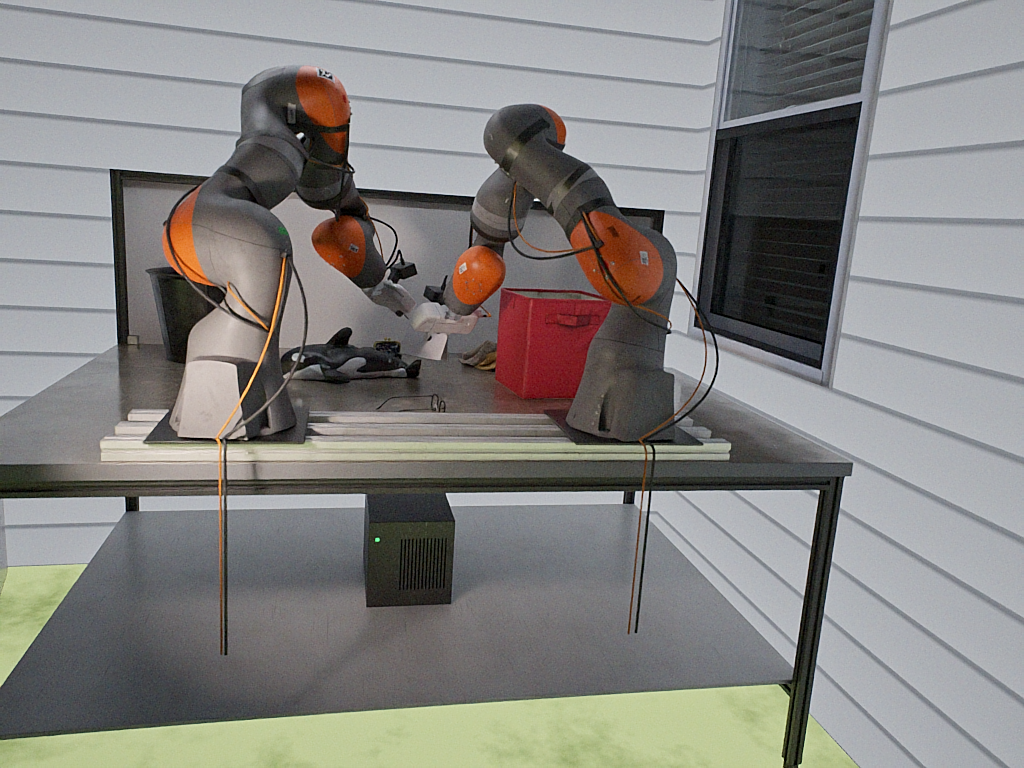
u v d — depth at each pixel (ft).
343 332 7.754
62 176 8.498
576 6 9.244
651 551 8.869
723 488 5.890
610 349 5.697
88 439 5.370
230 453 5.103
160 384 7.013
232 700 5.786
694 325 9.784
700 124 9.812
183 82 8.549
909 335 6.221
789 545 7.770
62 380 6.925
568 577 8.088
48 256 8.632
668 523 10.520
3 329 8.693
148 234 8.606
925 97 6.117
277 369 5.339
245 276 4.990
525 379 7.292
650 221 9.722
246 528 8.768
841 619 6.982
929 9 6.106
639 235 5.520
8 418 5.726
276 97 5.687
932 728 5.947
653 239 5.563
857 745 6.766
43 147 8.405
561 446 5.560
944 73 5.938
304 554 8.217
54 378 8.905
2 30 8.116
